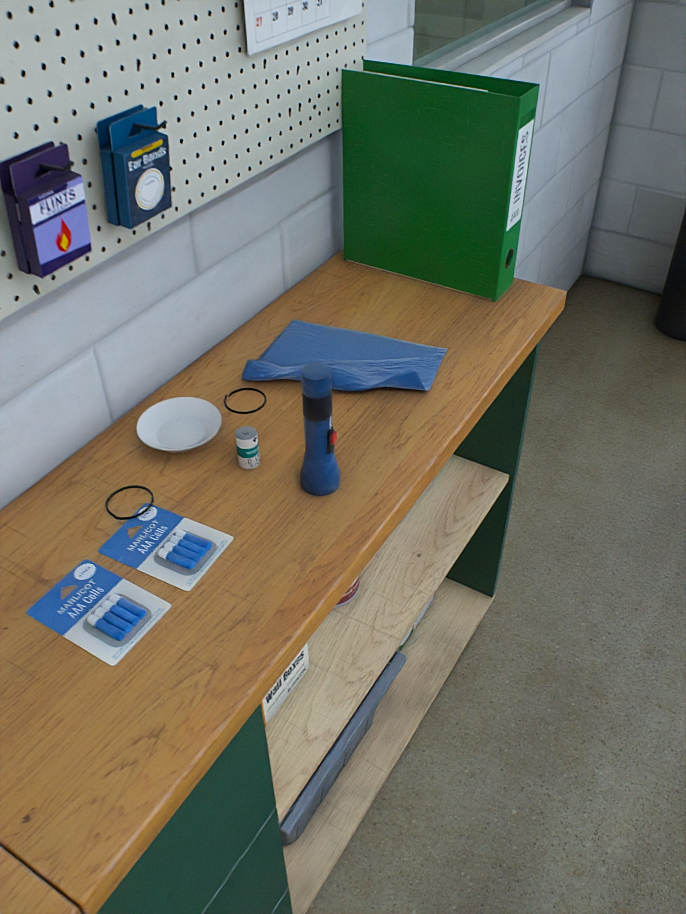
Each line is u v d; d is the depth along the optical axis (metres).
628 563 2.029
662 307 2.824
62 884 0.604
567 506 2.190
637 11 2.549
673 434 2.421
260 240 1.200
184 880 0.777
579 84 2.316
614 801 1.555
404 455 0.987
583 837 1.502
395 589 1.354
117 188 0.828
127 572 0.847
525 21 1.959
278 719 1.169
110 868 0.615
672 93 2.638
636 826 1.515
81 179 0.761
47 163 0.735
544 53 1.980
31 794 0.660
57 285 0.853
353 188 1.284
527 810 1.545
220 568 0.850
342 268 1.361
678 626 1.876
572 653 1.824
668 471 2.293
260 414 1.053
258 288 1.237
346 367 1.126
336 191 1.340
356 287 1.310
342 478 0.956
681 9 2.479
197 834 0.766
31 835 0.633
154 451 0.998
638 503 2.195
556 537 2.102
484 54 1.788
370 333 1.199
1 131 0.729
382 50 1.308
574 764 1.617
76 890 0.601
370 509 0.916
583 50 2.241
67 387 0.954
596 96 2.518
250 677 0.747
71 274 0.865
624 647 1.833
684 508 2.177
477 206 1.186
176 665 0.758
